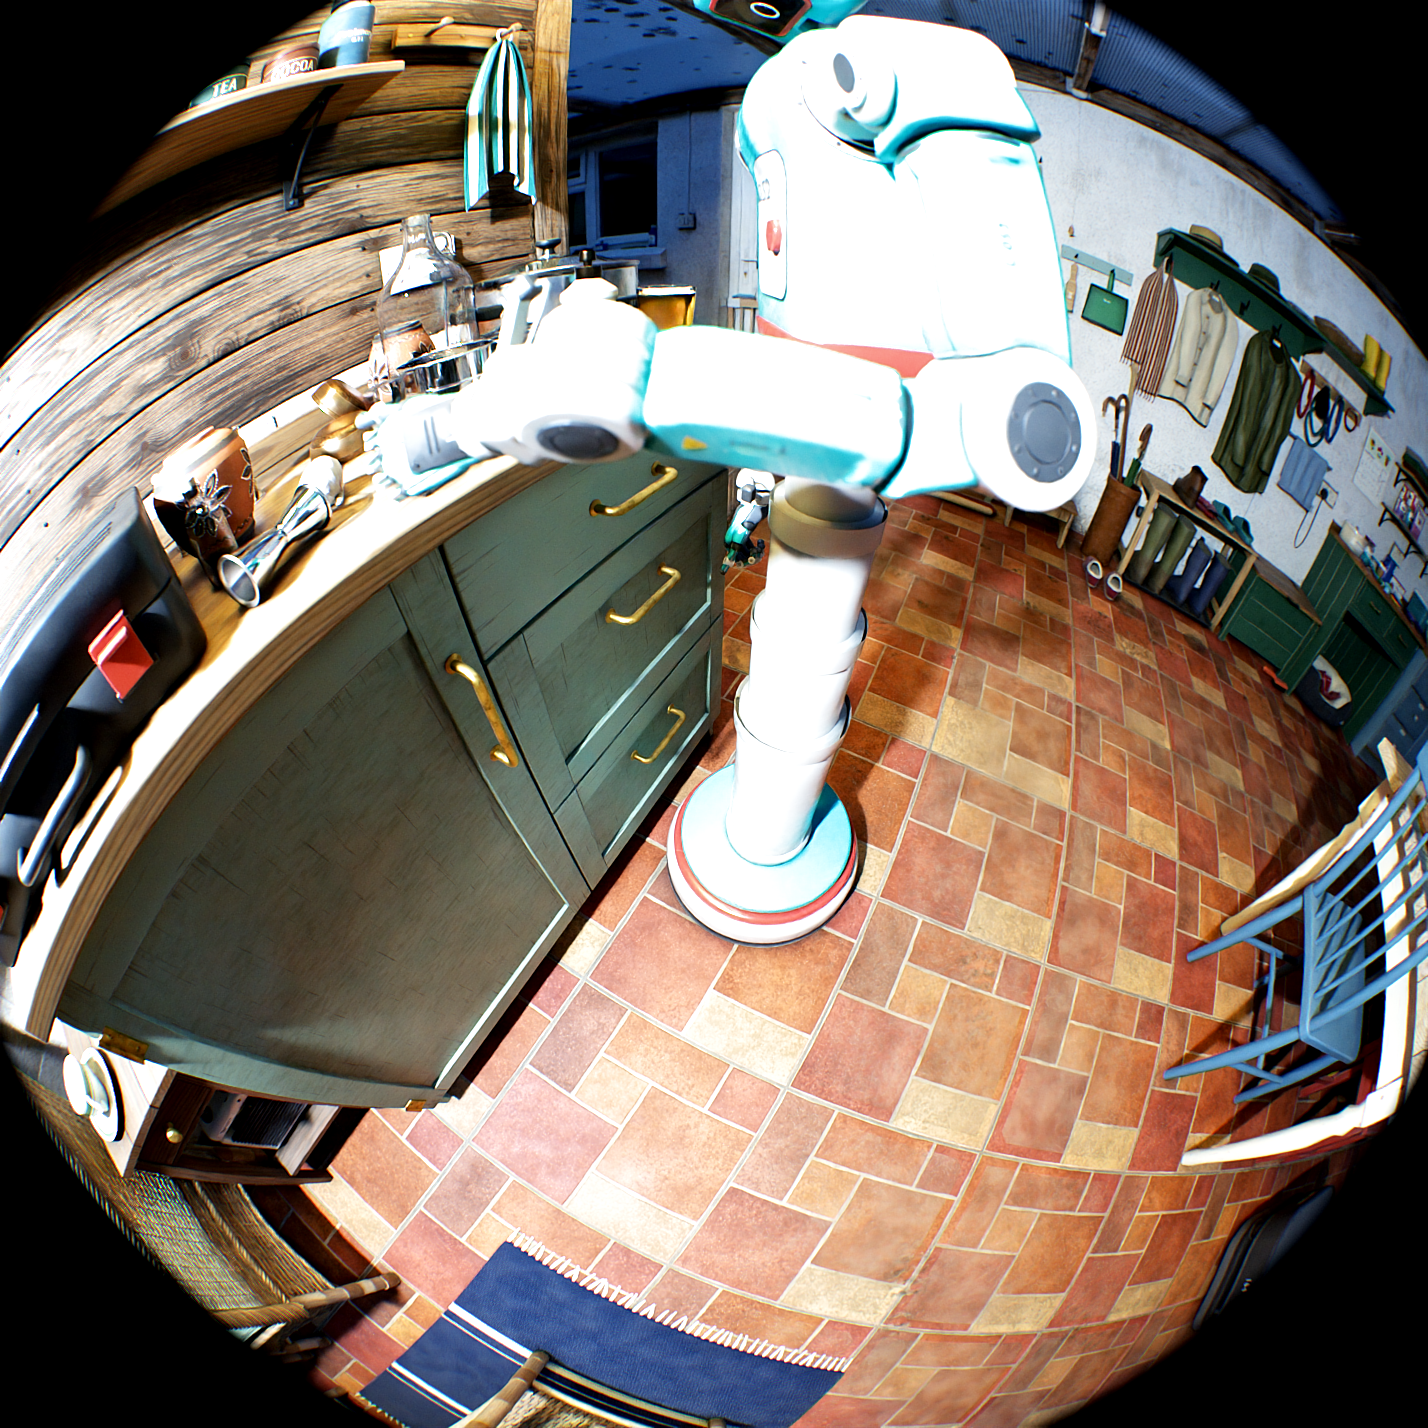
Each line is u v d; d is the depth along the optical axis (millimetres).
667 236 2133
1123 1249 339
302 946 345
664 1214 593
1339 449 828
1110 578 1848
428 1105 600
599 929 983
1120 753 1285
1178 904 939
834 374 184
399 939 483
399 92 223
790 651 549
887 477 210
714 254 2132
